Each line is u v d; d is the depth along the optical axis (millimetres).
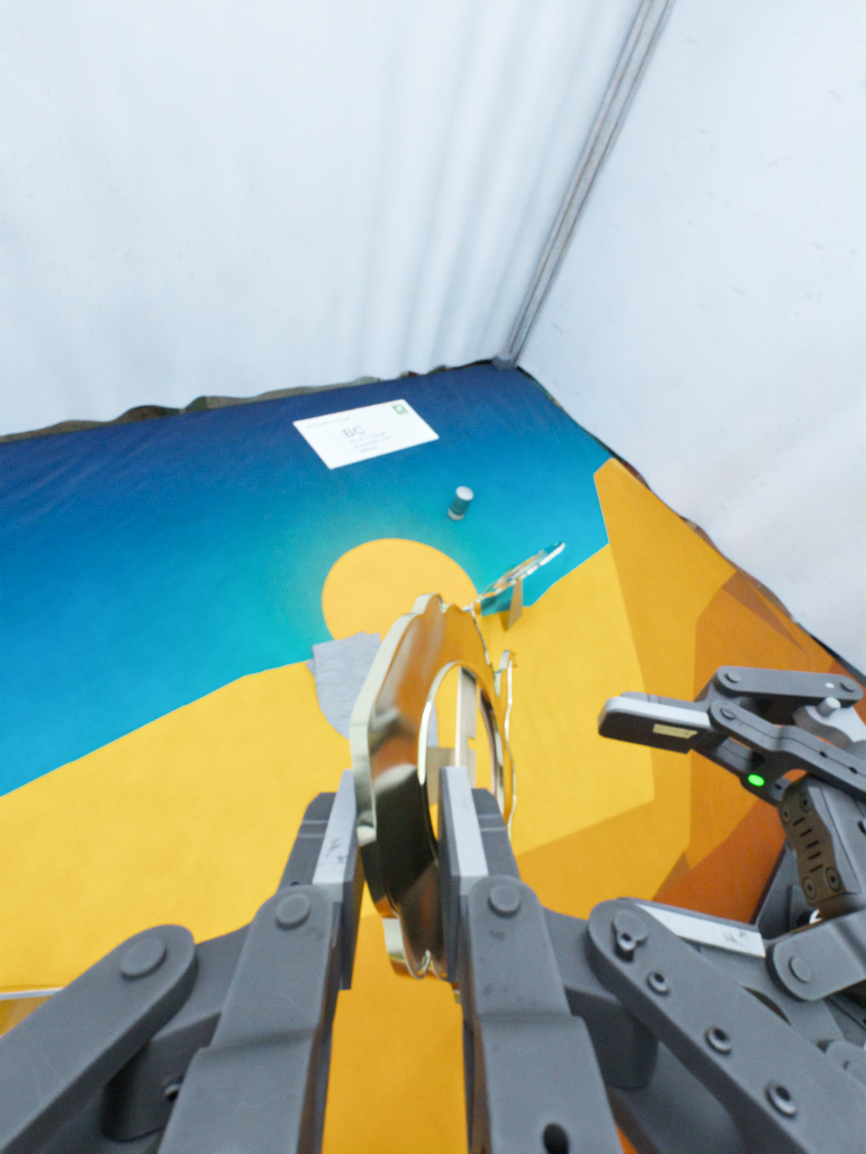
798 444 728
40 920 327
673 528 865
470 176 659
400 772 97
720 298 723
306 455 677
